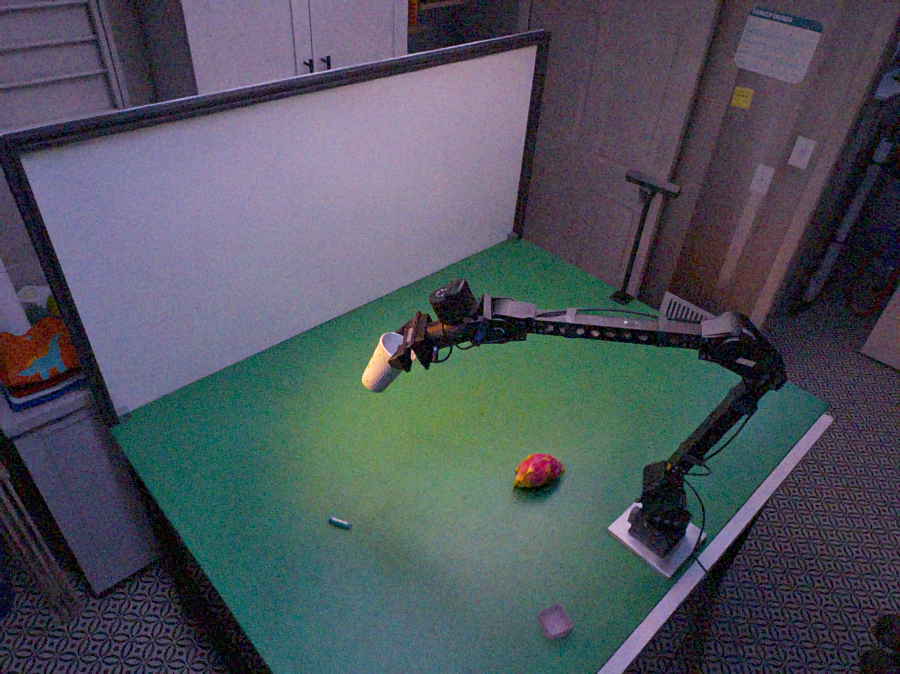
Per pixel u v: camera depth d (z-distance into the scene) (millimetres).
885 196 3929
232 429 1599
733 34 2482
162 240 1465
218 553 1328
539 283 2198
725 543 1415
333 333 1922
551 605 1276
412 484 1494
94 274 1394
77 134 1214
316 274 1843
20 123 1791
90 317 1436
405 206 1959
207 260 1572
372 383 1274
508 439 1621
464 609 1260
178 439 1564
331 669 1157
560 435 1642
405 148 1843
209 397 1683
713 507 1487
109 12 1818
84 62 1825
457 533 1396
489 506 1456
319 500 1445
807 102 2382
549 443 1618
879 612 2282
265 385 1730
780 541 2496
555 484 1516
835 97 2308
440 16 5623
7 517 2050
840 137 2337
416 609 1255
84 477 1831
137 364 1579
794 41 2336
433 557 1347
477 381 1787
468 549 1366
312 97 1552
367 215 1868
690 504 1491
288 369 1785
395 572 1315
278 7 1820
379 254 1983
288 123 1542
